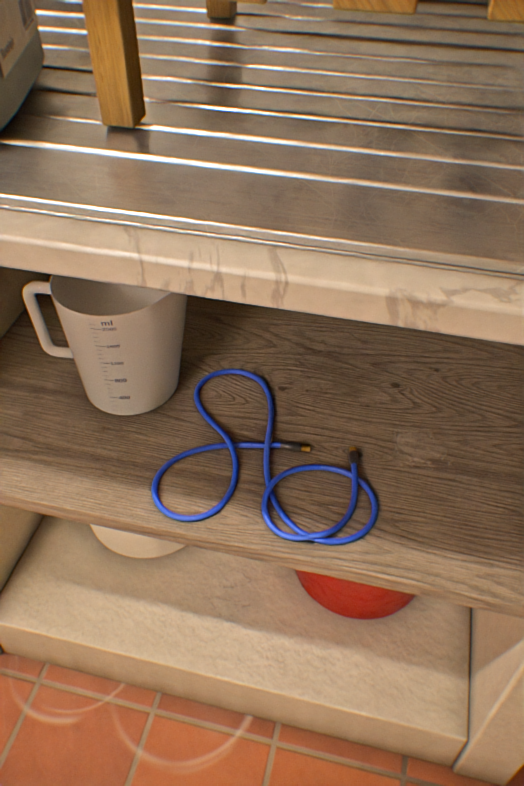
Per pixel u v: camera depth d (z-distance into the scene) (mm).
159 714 1083
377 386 907
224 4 711
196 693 1069
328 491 784
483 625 979
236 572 1129
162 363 830
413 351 957
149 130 534
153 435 845
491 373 925
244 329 992
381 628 1060
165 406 881
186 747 1048
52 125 540
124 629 1058
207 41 675
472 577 706
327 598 1048
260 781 1015
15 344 968
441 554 725
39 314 829
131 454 823
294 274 401
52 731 1065
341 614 1068
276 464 812
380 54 647
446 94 585
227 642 1043
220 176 480
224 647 1038
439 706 976
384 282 395
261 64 629
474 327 391
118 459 818
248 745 1050
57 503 772
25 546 1163
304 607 1085
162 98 572
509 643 817
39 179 477
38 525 1197
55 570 1131
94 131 532
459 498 777
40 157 501
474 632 1034
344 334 984
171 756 1039
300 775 1021
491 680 874
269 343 970
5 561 1104
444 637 1049
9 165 492
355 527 749
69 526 1193
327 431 850
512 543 735
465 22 724
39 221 443
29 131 532
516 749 905
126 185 471
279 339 976
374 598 1001
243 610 1081
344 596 1012
